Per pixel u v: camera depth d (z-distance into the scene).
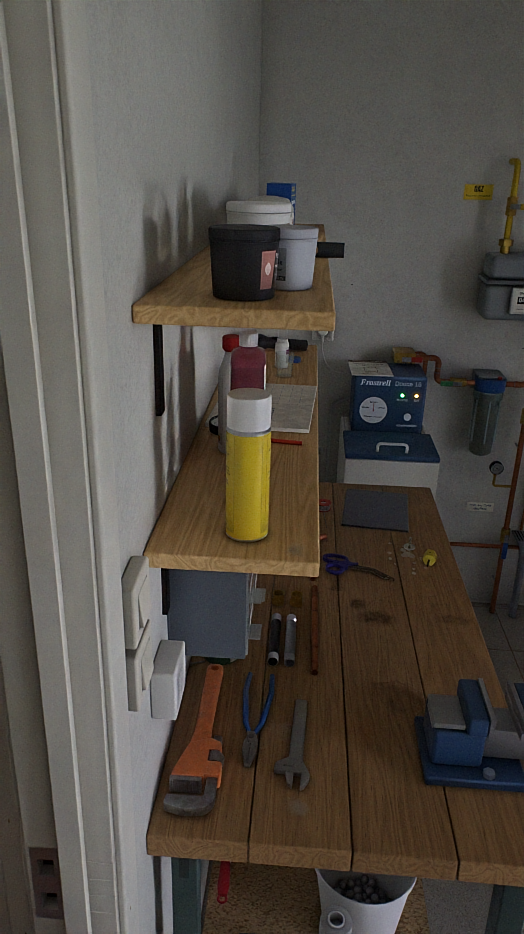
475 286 2.718
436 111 2.506
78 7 0.565
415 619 1.582
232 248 0.826
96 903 0.891
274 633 1.489
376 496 2.145
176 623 1.155
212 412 1.447
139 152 0.827
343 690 1.374
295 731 1.251
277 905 1.709
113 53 0.707
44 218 0.585
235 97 1.756
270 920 1.676
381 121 2.528
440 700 1.207
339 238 2.685
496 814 1.118
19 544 0.704
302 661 1.440
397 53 2.448
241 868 1.793
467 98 2.485
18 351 0.617
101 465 0.685
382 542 1.898
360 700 1.341
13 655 0.756
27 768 0.815
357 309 2.779
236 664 1.426
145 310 0.819
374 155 2.571
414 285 2.731
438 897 1.945
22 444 0.650
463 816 1.112
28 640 0.747
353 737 1.255
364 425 2.683
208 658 1.429
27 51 0.540
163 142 0.954
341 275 2.735
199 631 1.158
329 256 1.254
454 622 1.576
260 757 1.208
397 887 1.672
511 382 2.750
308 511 1.066
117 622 0.779
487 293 2.573
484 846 1.065
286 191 1.736
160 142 0.936
